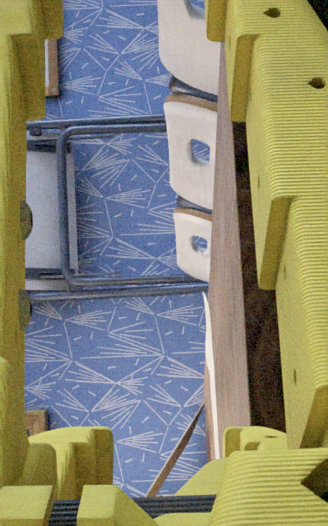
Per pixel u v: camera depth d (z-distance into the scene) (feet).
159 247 8.870
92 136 8.731
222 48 1.990
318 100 0.382
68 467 0.492
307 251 0.350
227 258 2.288
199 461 8.576
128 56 9.150
